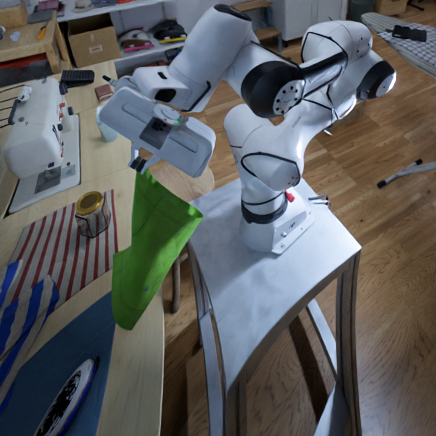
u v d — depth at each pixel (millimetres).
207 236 919
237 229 937
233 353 723
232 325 750
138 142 540
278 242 886
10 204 1002
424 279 1421
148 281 614
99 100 1403
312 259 853
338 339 1047
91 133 1241
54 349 736
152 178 591
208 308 1214
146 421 659
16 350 743
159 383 677
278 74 515
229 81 576
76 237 883
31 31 1810
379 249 1506
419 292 1387
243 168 821
